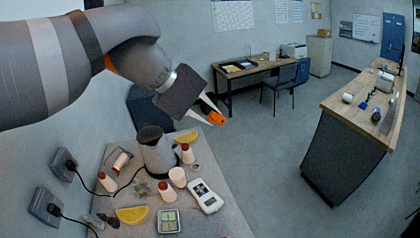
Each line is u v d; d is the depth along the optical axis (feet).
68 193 0.946
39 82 0.301
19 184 0.355
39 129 0.953
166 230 1.008
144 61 0.935
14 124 0.199
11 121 0.184
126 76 0.962
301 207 2.422
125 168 1.965
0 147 0.331
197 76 1.233
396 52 3.873
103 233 0.820
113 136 3.006
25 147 0.650
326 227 1.385
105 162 2.047
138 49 0.879
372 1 5.588
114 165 1.874
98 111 2.639
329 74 9.911
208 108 7.987
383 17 4.474
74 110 1.807
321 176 2.595
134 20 0.732
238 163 4.775
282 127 6.047
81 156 1.587
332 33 11.127
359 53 8.347
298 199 2.721
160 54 1.031
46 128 1.078
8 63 0.182
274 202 2.942
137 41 0.842
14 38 0.211
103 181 1.430
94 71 0.565
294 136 5.308
